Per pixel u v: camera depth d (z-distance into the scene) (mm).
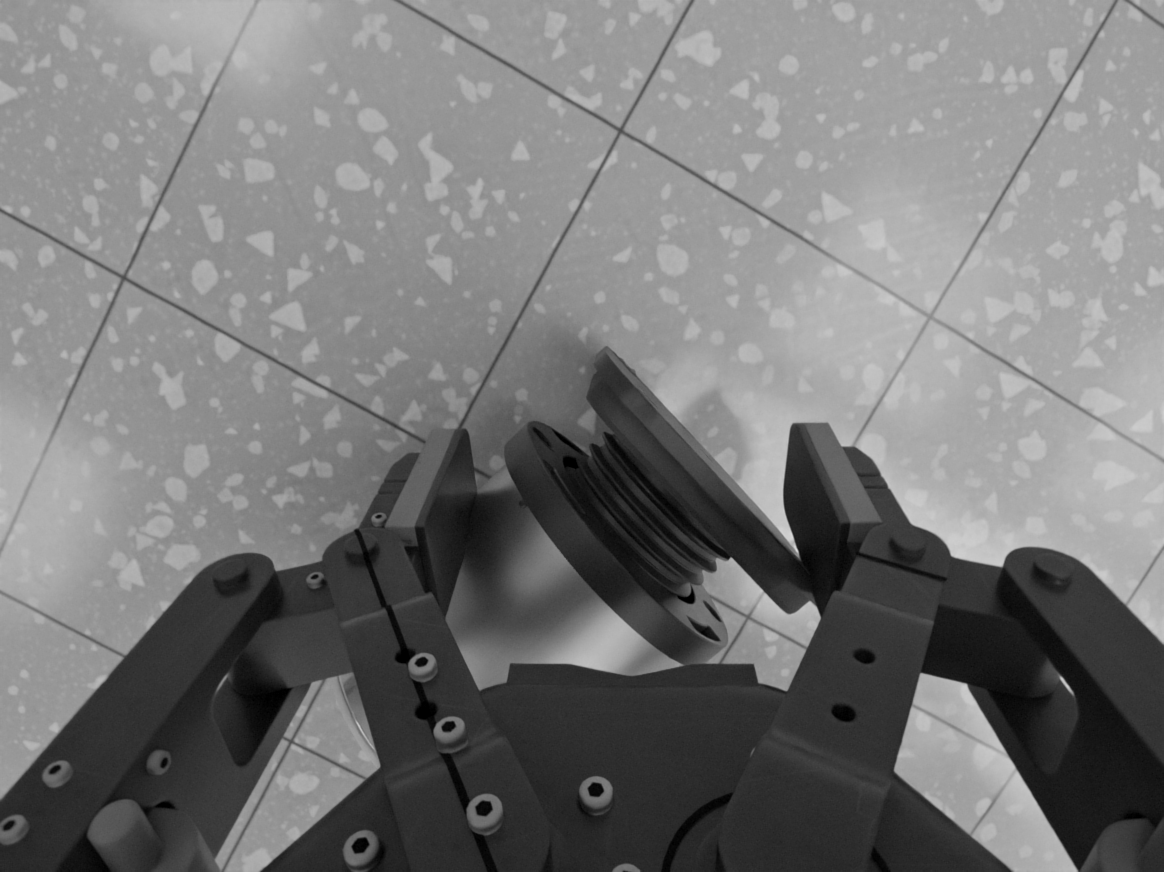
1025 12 180
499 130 181
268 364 188
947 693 205
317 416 190
